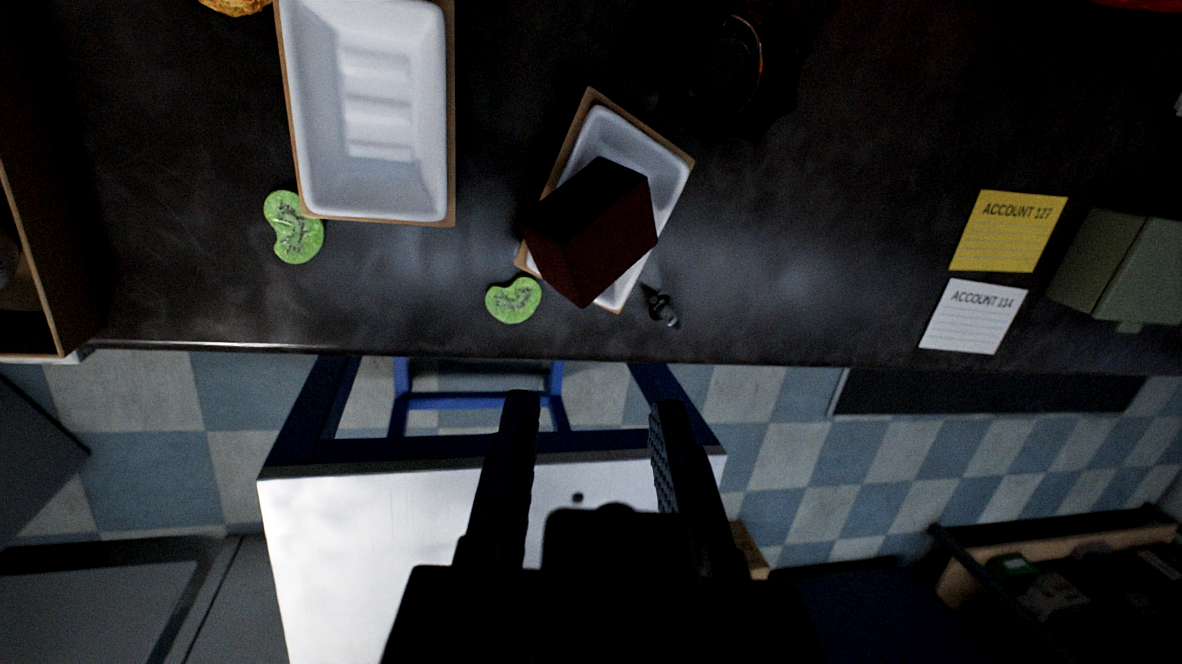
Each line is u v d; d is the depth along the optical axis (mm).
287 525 407
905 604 2083
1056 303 576
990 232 500
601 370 1489
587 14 330
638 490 493
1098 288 513
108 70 281
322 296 363
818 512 2068
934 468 2148
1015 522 2533
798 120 400
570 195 311
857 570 2286
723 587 91
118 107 289
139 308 336
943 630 2001
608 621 65
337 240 350
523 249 349
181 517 1343
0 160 256
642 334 448
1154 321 541
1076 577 2621
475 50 322
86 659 1061
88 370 1130
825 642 1861
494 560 99
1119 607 2478
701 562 105
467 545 101
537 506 468
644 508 506
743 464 1826
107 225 312
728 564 103
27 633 1085
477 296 393
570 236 283
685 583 70
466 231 370
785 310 478
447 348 406
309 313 366
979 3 397
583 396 1513
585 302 312
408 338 394
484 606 84
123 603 1172
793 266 459
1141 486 2723
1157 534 2653
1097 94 464
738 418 1720
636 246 322
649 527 78
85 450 1204
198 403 1225
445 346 404
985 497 2356
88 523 1283
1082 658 2423
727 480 1840
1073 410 2223
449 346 405
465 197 359
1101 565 2534
